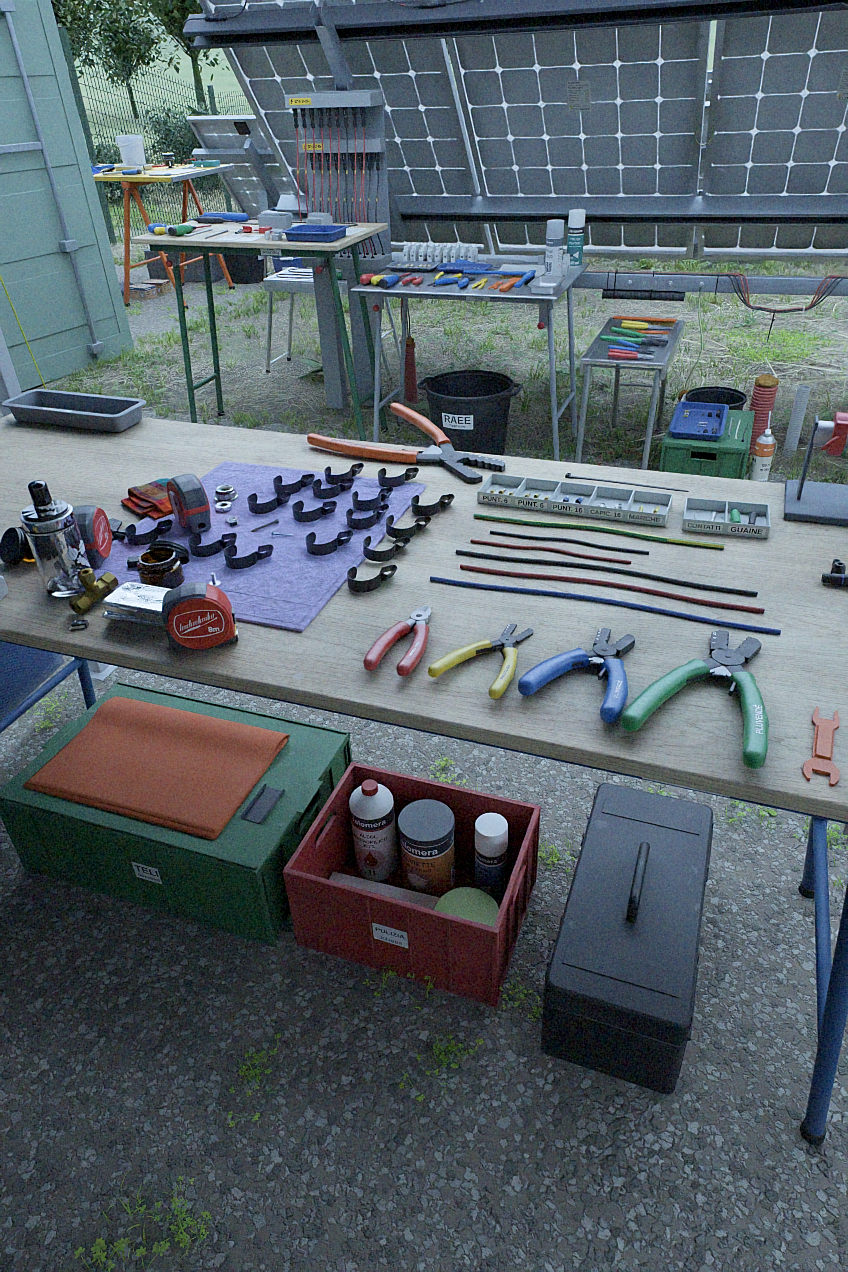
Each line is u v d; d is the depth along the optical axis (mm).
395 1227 1226
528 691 932
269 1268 1192
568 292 3362
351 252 3766
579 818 1859
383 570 1174
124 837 1575
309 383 4479
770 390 3331
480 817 1594
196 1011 1514
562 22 3076
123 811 1615
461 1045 1434
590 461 3425
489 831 1565
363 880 1657
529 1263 1185
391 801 1639
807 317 5099
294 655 1035
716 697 936
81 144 4473
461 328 5212
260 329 5492
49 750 1779
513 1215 1233
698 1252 1190
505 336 5133
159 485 1434
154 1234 1233
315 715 2190
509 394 3366
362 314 3599
